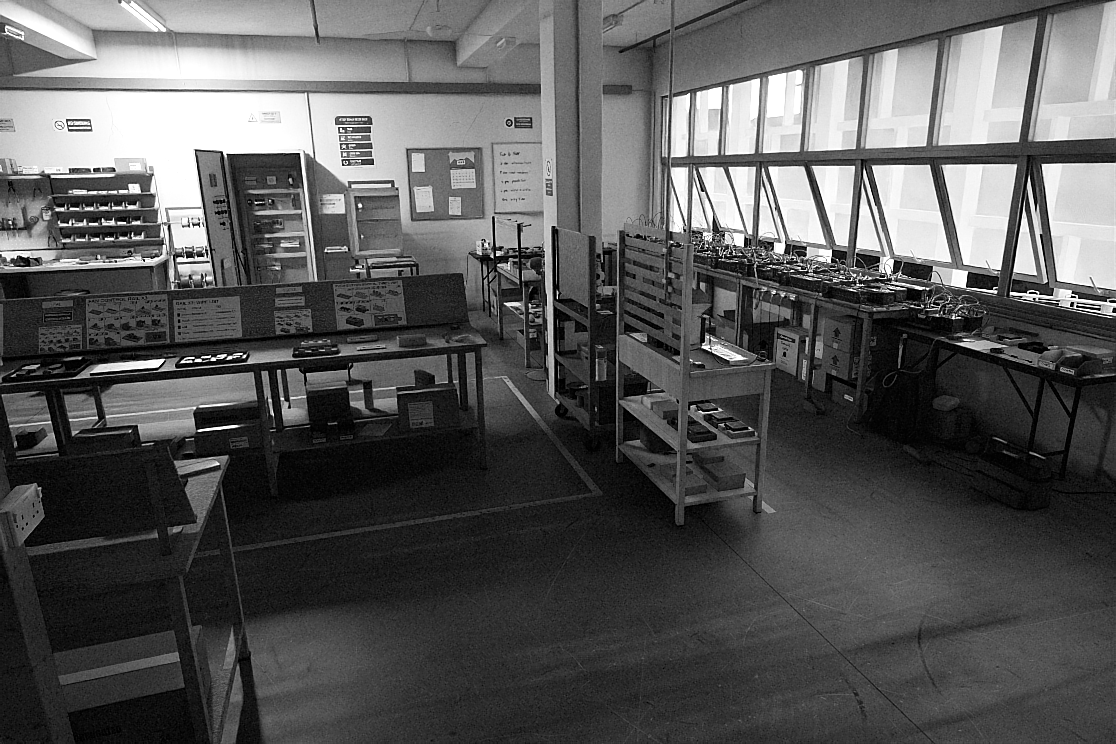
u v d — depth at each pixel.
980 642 2.687
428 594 3.055
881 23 5.211
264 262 8.192
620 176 9.231
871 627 2.785
